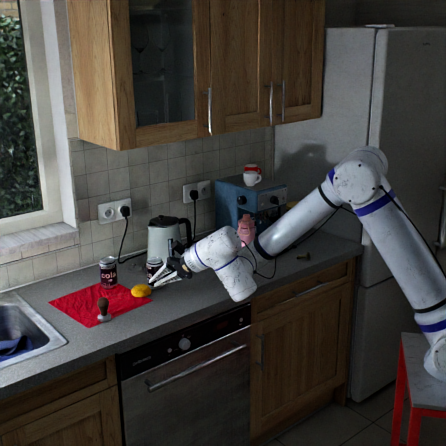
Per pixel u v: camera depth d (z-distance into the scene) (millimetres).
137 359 1948
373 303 2736
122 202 2439
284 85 2389
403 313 2945
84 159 2290
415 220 2799
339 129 2603
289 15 2382
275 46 2363
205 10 2101
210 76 2194
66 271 2359
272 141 2953
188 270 2011
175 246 2064
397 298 2869
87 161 2300
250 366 2365
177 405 2130
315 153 2748
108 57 1934
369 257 2626
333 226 2756
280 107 2466
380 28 2374
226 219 2544
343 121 2576
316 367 2688
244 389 2357
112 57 1916
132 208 2492
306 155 2797
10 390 1643
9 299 2137
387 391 3034
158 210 2584
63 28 2117
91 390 1876
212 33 2146
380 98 2399
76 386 1844
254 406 2446
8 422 1709
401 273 1707
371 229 1708
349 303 2721
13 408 1717
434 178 2818
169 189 2595
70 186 2301
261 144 2895
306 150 2790
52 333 1898
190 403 2172
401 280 1721
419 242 1695
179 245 2070
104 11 1891
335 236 2722
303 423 2802
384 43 2329
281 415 2588
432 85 2608
